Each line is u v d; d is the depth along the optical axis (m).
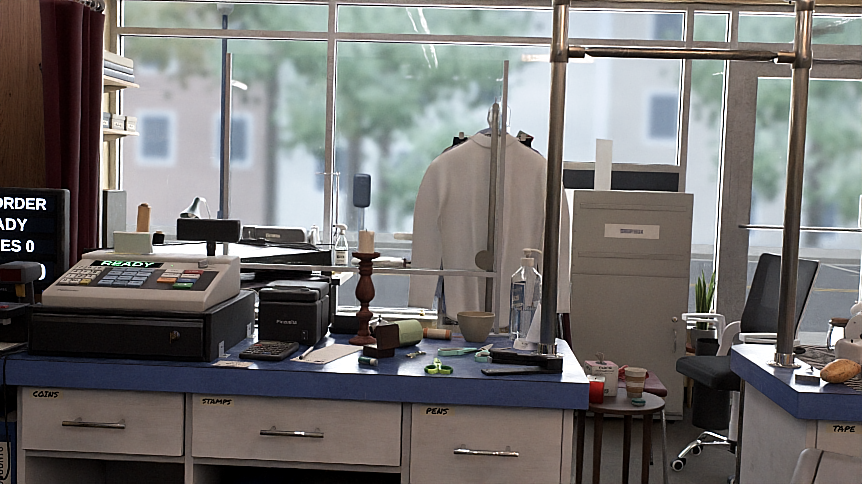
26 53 3.540
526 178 3.687
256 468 2.280
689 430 5.091
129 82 5.505
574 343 5.172
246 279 3.250
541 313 2.226
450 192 3.703
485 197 3.697
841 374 1.998
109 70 5.245
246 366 1.992
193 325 2.009
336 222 5.672
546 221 2.206
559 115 2.180
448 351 2.192
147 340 2.017
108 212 3.618
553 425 1.979
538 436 1.982
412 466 2.000
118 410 2.023
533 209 3.697
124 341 2.019
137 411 2.021
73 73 3.197
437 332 2.402
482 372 2.011
